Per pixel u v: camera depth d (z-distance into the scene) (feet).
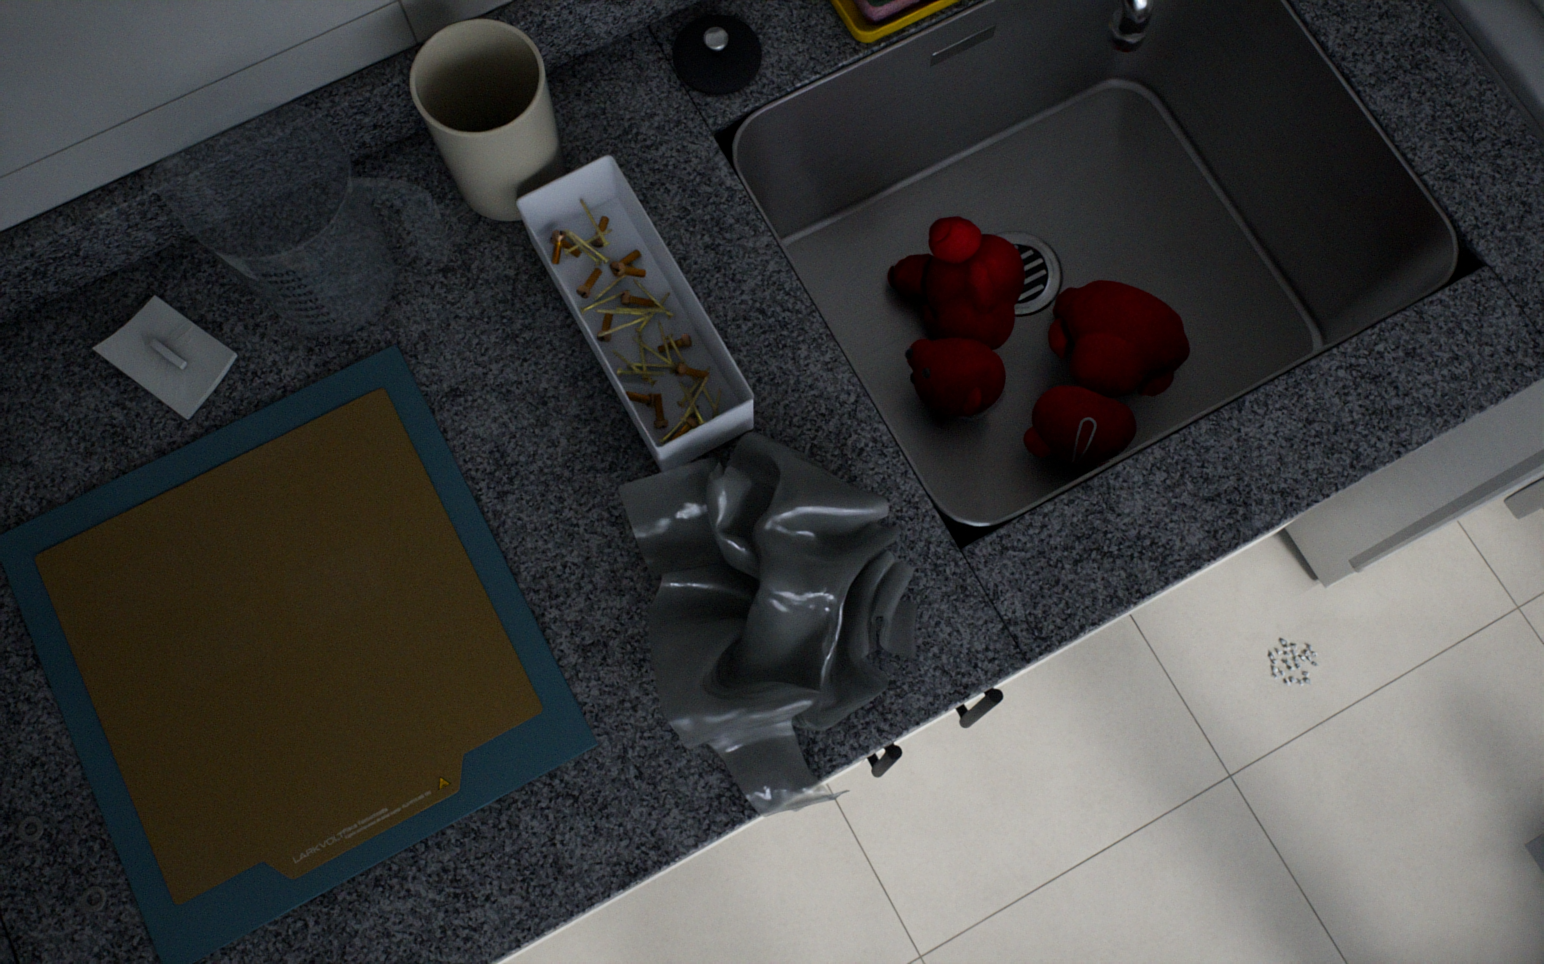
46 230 3.181
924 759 5.921
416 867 3.014
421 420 3.285
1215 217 4.254
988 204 4.262
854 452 3.282
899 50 3.628
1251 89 3.928
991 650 3.152
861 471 3.269
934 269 3.960
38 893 2.995
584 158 3.495
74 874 3.006
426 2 3.219
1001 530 3.231
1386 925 5.741
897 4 3.543
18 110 2.893
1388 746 5.946
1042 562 3.210
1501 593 6.135
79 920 2.980
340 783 3.046
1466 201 3.474
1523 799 5.886
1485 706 5.995
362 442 3.266
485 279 3.402
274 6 2.993
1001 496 4.002
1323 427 3.305
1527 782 5.906
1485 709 5.992
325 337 3.357
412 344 3.353
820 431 3.296
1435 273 3.520
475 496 3.248
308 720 3.084
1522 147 3.517
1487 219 3.460
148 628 3.140
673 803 3.054
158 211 3.281
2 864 3.011
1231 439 3.296
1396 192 3.586
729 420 3.141
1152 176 4.292
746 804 3.054
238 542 3.197
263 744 3.069
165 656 3.123
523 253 3.422
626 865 3.017
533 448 3.281
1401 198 3.580
